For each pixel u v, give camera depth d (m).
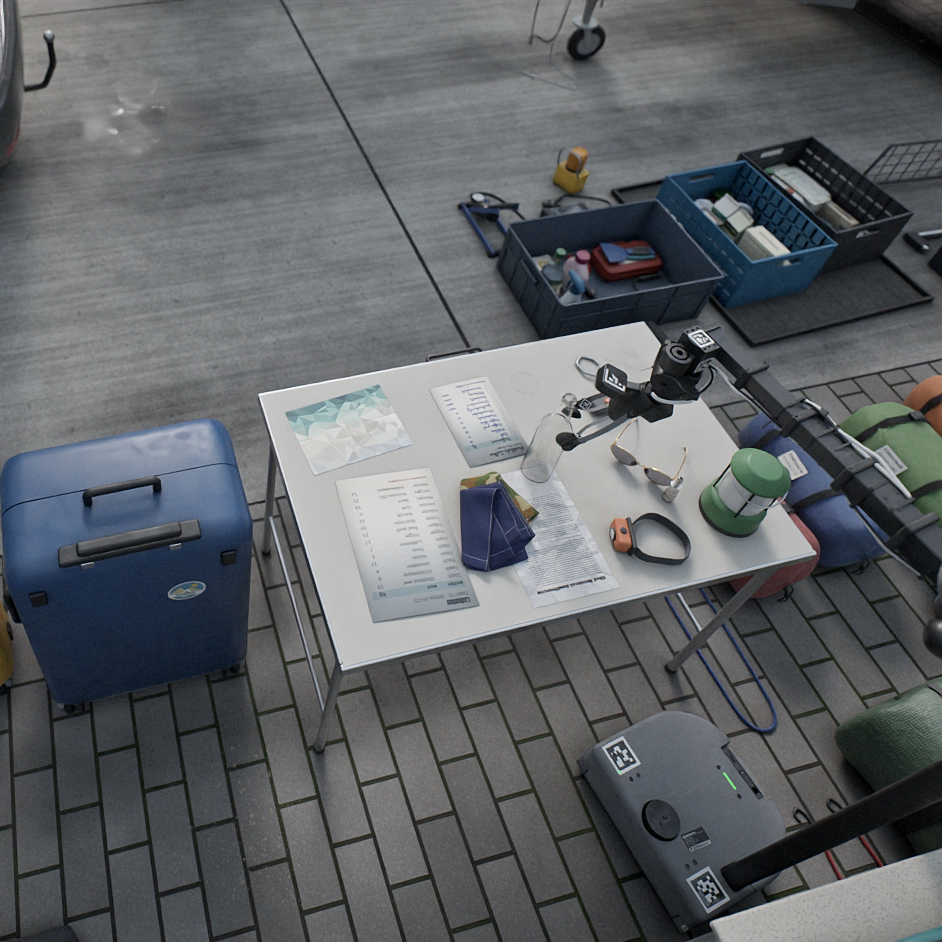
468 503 1.745
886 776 1.923
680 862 1.791
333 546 1.726
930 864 1.270
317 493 1.810
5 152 3.075
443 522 1.761
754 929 1.216
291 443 1.897
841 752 2.048
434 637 1.599
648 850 1.837
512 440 1.900
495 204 3.274
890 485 1.272
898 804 1.321
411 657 1.592
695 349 1.456
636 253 3.186
